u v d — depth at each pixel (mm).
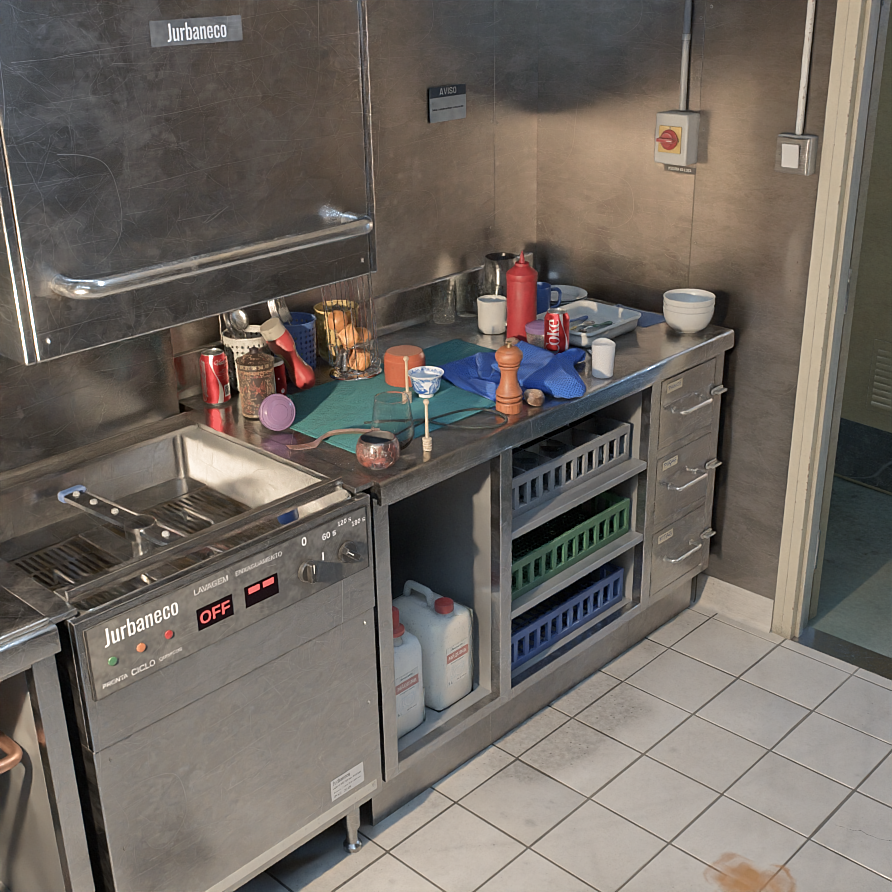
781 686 3139
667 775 2813
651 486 3080
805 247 2966
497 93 3282
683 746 2913
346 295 2857
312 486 2271
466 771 2839
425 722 2725
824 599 3550
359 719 2423
